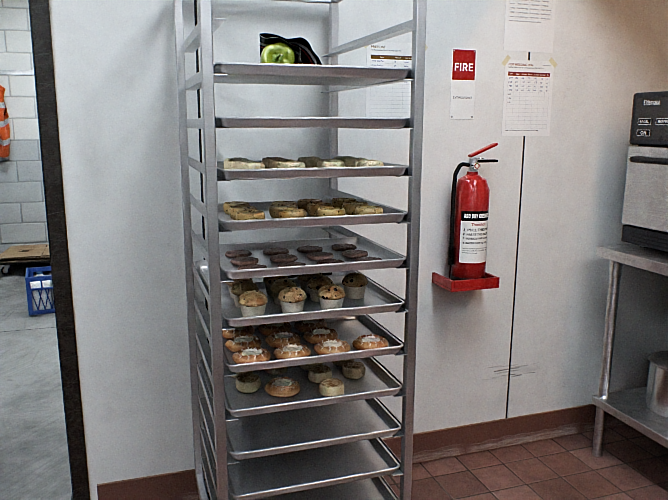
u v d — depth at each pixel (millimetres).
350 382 1705
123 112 1930
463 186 2233
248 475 1663
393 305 1561
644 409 2409
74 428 2061
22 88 5835
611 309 2426
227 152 2052
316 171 1439
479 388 2551
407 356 1606
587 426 2762
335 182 2122
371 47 2133
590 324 2666
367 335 1665
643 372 2818
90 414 2078
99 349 2046
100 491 2131
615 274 2394
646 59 2495
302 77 1428
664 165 2178
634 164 2309
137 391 2113
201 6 1290
